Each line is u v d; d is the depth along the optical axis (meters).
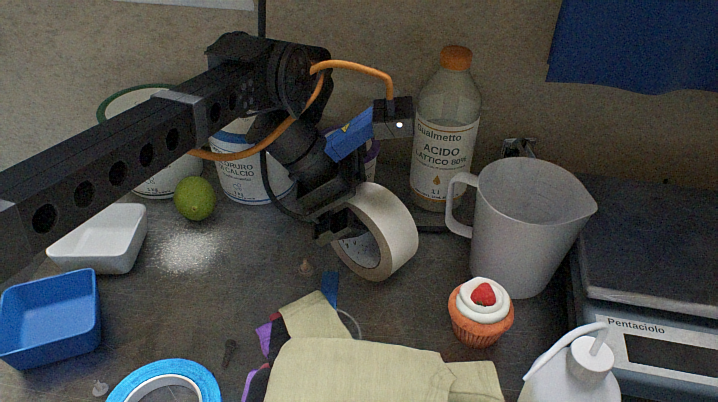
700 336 0.547
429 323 0.640
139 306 0.653
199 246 0.732
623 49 0.643
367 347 0.572
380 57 0.770
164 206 0.793
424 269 0.705
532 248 0.595
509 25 0.714
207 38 0.790
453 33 0.732
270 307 0.655
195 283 0.682
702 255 0.596
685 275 0.573
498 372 0.591
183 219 0.772
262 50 0.454
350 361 0.554
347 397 0.526
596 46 0.647
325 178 0.588
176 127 0.360
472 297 0.585
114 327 0.630
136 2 0.768
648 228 0.628
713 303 0.545
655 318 0.564
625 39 0.636
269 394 0.517
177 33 0.791
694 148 0.795
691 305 0.545
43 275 0.689
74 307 0.647
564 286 0.686
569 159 0.838
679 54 0.627
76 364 0.592
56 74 0.871
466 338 0.602
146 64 0.834
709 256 0.595
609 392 0.423
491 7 0.702
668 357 0.526
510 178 0.678
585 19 0.625
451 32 0.731
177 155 0.368
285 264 0.709
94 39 0.818
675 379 0.511
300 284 0.683
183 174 0.794
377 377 0.542
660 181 0.841
